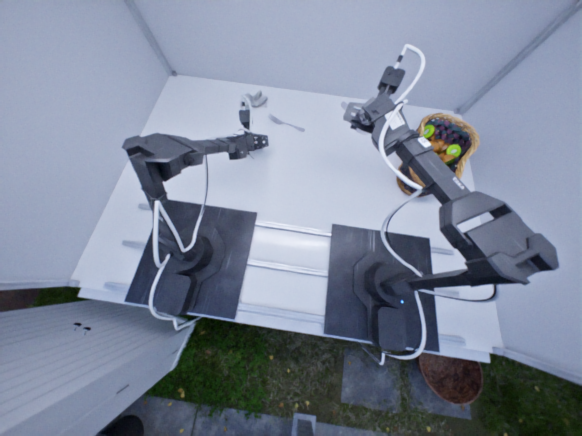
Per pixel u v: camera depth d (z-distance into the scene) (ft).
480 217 2.492
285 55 2.650
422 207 2.523
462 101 2.900
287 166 2.668
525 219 2.006
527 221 1.987
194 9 2.310
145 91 2.749
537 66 2.102
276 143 2.785
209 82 3.131
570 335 1.583
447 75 2.590
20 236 1.695
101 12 2.061
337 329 1.972
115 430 3.496
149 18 2.468
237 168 2.637
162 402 4.029
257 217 2.421
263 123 2.894
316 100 3.066
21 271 1.735
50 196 1.861
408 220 2.460
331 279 2.126
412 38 2.268
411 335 1.972
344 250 2.231
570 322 1.594
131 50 2.454
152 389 4.060
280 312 2.036
